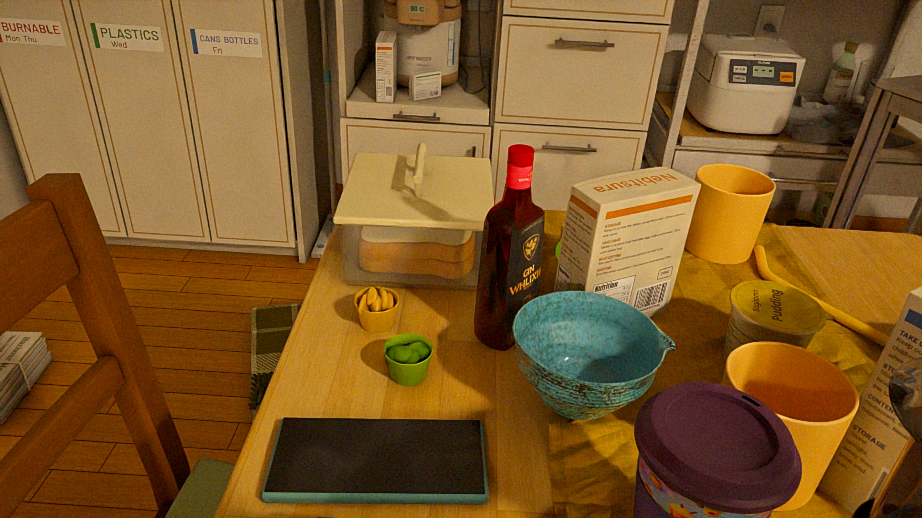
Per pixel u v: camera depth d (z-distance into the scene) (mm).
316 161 2035
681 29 1987
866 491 436
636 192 545
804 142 1731
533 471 469
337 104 2153
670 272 607
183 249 2011
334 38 2043
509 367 562
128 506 1241
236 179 1817
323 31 1770
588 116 1706
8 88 1709
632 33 1594
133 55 1651
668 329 598
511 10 1578
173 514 711
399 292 648
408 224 611
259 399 1426
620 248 559
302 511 433
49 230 585
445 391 534
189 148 1775
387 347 543
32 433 586
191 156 1787
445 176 693
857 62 2015
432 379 545
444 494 438
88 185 1846
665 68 2049
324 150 2136
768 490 322
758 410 361
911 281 710
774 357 471
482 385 542
